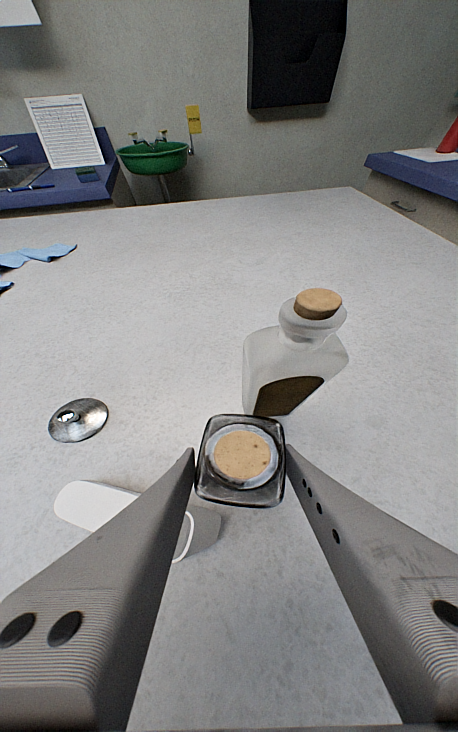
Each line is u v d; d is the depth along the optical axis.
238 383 0.276
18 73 0.759
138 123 0.911
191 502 0.200
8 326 0.364
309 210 0.606
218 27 0.738
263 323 0.340
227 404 0.259
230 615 0.157
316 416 0.245
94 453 0.231
